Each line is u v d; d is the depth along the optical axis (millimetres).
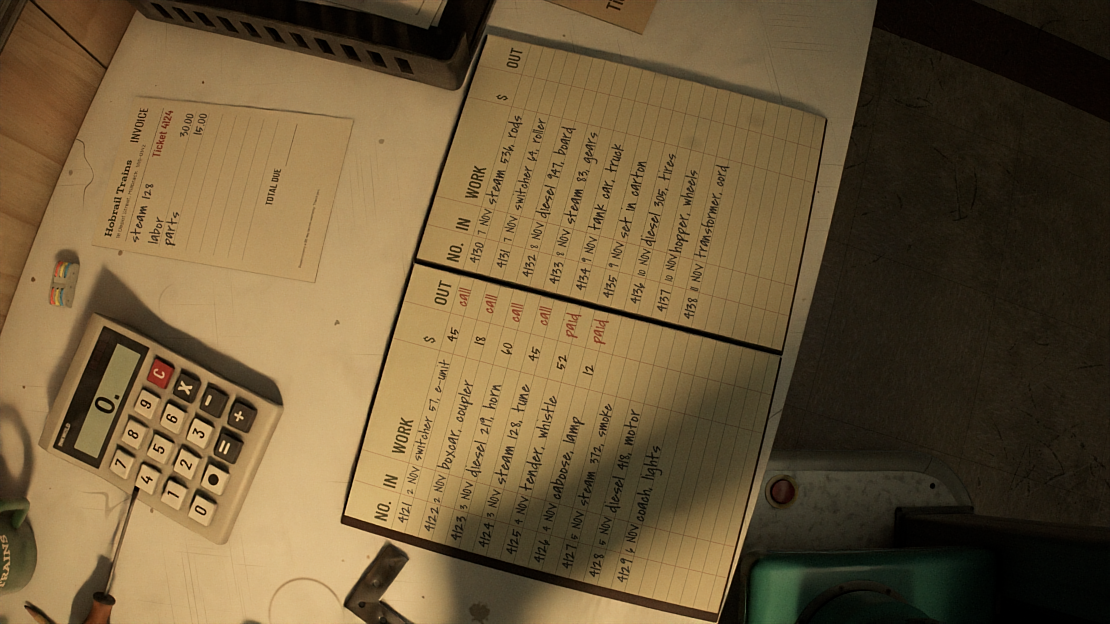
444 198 645
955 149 1460
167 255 650
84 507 615
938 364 1390
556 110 657
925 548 844
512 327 627
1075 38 1505
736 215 640
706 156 649
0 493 617
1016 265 1420
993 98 1479
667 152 650
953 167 1454
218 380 613
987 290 1413
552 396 618
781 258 634
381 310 642
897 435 1370
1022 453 1360
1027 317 1403
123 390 607
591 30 682
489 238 639
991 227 1433
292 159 663
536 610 602
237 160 664
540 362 622
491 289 632
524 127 654
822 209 653
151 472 596
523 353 623
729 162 648
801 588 806
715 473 606
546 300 630
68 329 642
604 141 652
